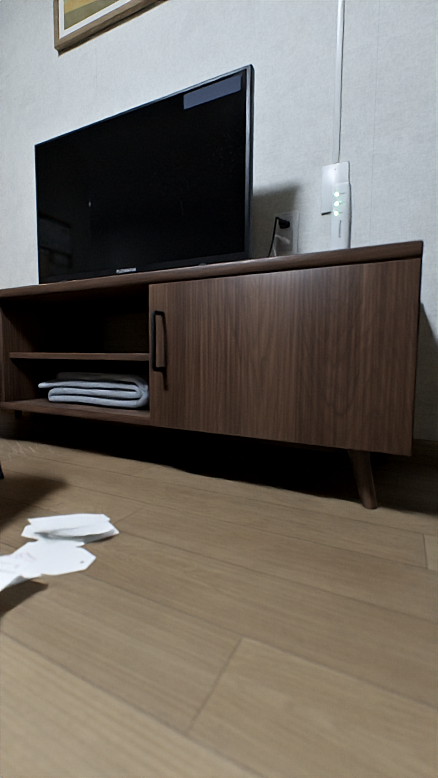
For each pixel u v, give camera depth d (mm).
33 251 1478
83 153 1031
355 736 251
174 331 713
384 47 876
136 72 1197
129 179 966
